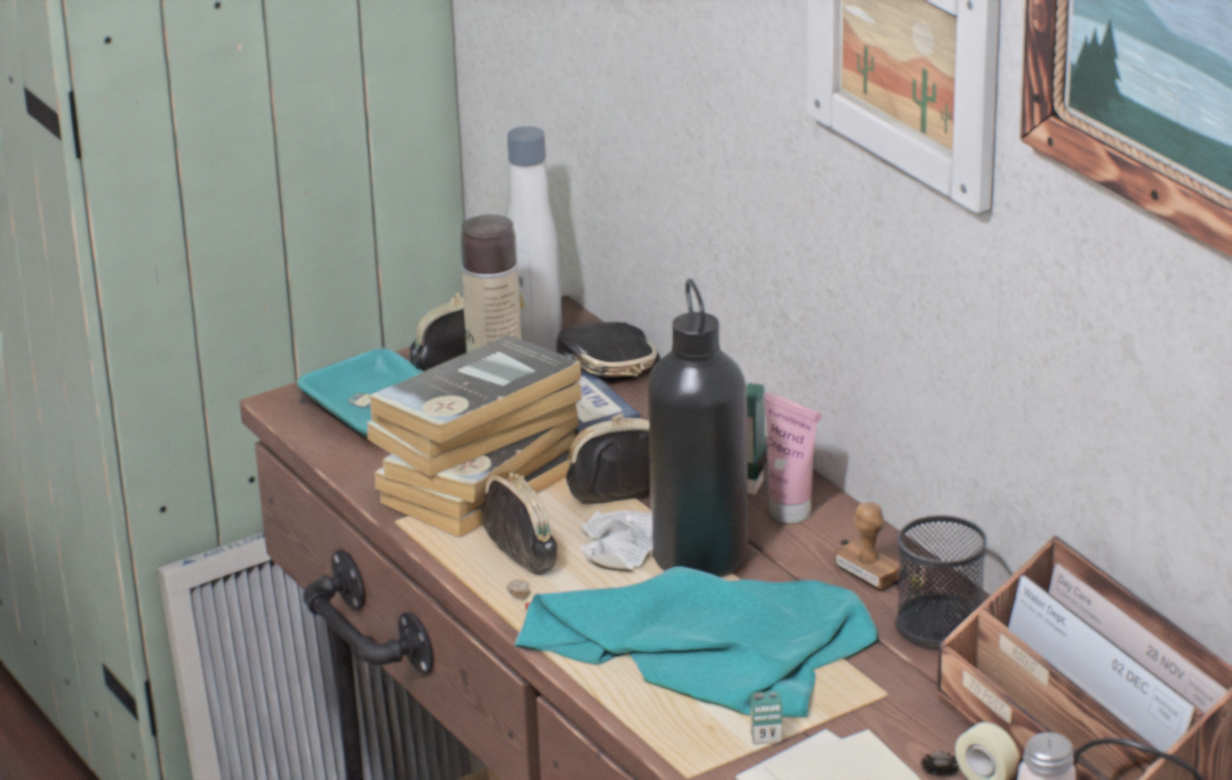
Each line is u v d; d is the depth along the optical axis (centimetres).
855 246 286.8
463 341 322.0
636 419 298.1
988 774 257.4
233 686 363.0
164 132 329.3
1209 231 238.1
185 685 357.7
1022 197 261.7
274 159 338.6
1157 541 259.4
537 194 319.7
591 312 336.3
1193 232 239.9
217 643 359.2
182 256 337.2
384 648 294.8
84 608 366.8
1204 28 232.9
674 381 278.0
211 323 343.0
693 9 299.2
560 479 304.0
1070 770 245.3
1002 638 263.8
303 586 319.9
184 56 326.7
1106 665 256.7
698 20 299.0
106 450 342.3
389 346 358.3
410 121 346.7
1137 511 260.6
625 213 323.4
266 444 318.0
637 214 321.2
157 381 342.2
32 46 322.7
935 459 285.8
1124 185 245.8
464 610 286.4
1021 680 262.9
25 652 396.0
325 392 321.3
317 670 368.5
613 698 270.7
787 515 295.8
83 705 380.3
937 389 282.0
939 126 267.6
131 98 325.2
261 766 368.5
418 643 295.8
